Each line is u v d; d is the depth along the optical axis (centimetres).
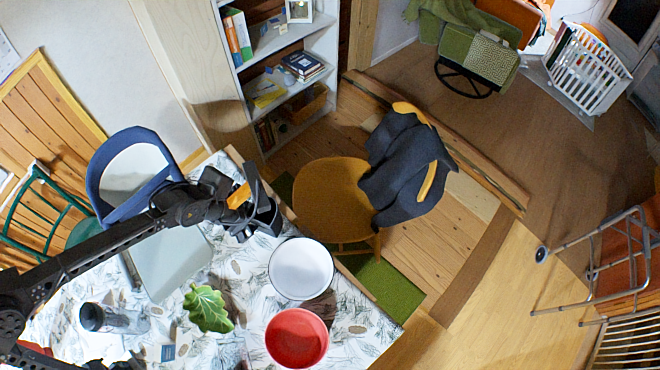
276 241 72.7
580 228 152.8
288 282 66.5
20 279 18.0
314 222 106.7
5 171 61.9
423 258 145.6
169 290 64.1
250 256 70.5
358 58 201.4
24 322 16.2
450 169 82.9
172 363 54.4
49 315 53.1
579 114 214.5
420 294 135.5
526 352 115.3
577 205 162.2
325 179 116.4
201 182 51.6
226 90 109.1
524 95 219.2
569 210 160.1
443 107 202.2
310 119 181.3
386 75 218.1
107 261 66.1
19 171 69.6
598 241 146.9
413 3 163.5
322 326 58.2
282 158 175.4
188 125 153.5
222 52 93.9
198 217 50.1
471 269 142.0
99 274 63.8
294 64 148.6
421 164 78.3
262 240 72.6
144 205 79.3
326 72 155.7
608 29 239.9
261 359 57.5
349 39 184.9
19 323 15.2
